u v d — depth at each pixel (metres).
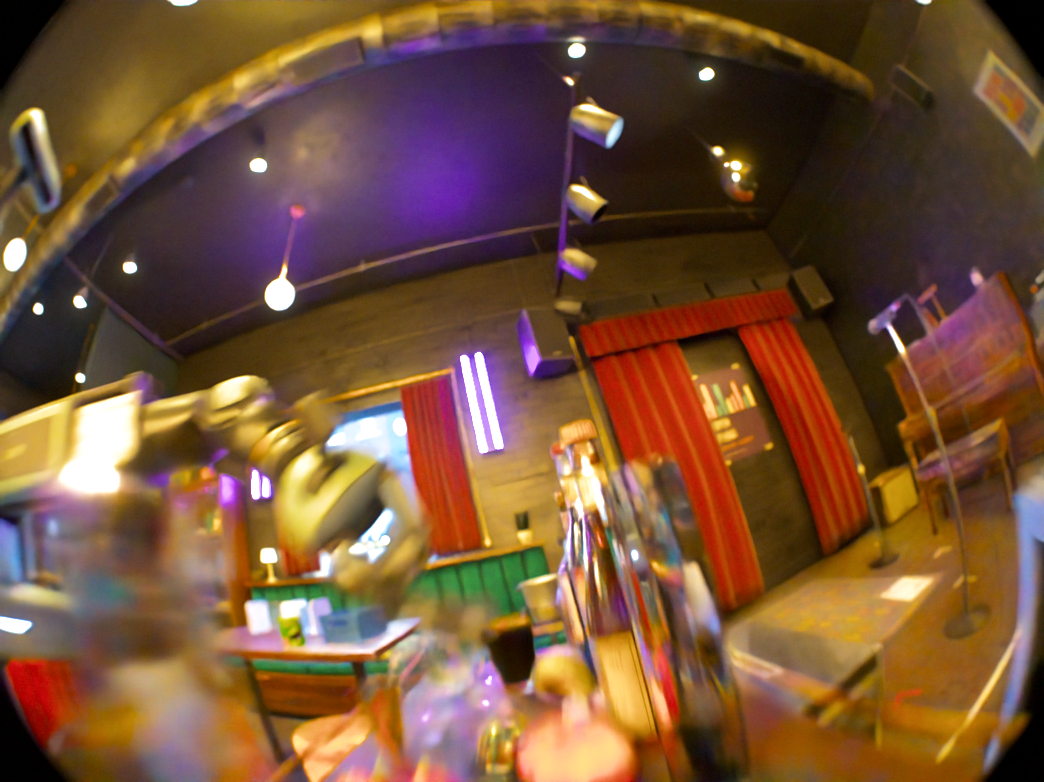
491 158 2.473
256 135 1.646
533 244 3.465
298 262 2.803
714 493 2.499
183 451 0.221
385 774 0.212
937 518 1.445
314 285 3.118
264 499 2.633
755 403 2.937
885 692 0.531
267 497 2.610
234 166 1.761
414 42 1.266
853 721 0.370
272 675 1.560
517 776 0.194
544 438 2.859
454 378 3.069
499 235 3.107
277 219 2.329
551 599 1.609
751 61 1.535
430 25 1.198
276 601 2.212
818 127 2.336
